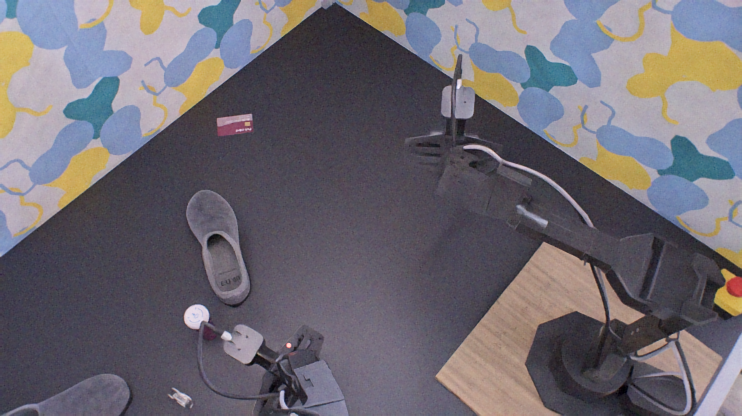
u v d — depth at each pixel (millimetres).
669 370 1111
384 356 1133
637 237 753
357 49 1511
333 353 1135
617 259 739
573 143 1324
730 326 1167
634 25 1010
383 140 1375
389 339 1149
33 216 1230
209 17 1278
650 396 968
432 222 1273
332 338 1149
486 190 766
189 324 1041
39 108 1077
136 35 1150
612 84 1132
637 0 974
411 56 1501
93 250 1234
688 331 1162
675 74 1020
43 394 1092
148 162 1340
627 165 1254
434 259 1231
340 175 1328
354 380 1110
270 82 1456
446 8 1308
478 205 776
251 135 1379
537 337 1130
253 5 1367
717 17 900
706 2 896
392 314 1173
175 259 1226
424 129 1392
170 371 1115
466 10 1268
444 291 1198
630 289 720
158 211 1280
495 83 1368
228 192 1304
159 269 1215
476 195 773
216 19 1299
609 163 1288
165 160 1343
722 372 1126
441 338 1151
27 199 1188
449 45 1388
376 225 1268
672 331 796
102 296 1185
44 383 1102
